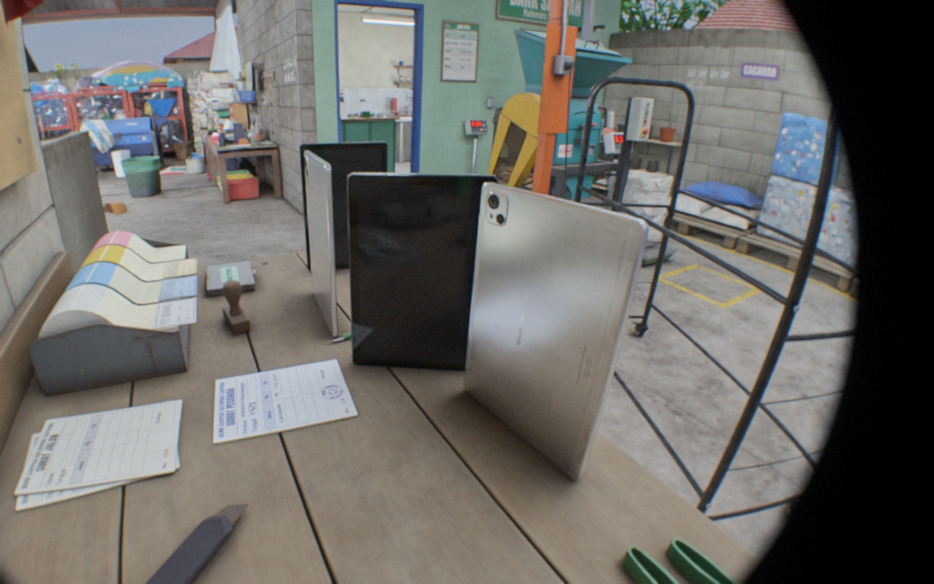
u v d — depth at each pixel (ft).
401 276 1.567
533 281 1.190
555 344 1.161
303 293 2.376
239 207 15.731
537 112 7.748
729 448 3.001
